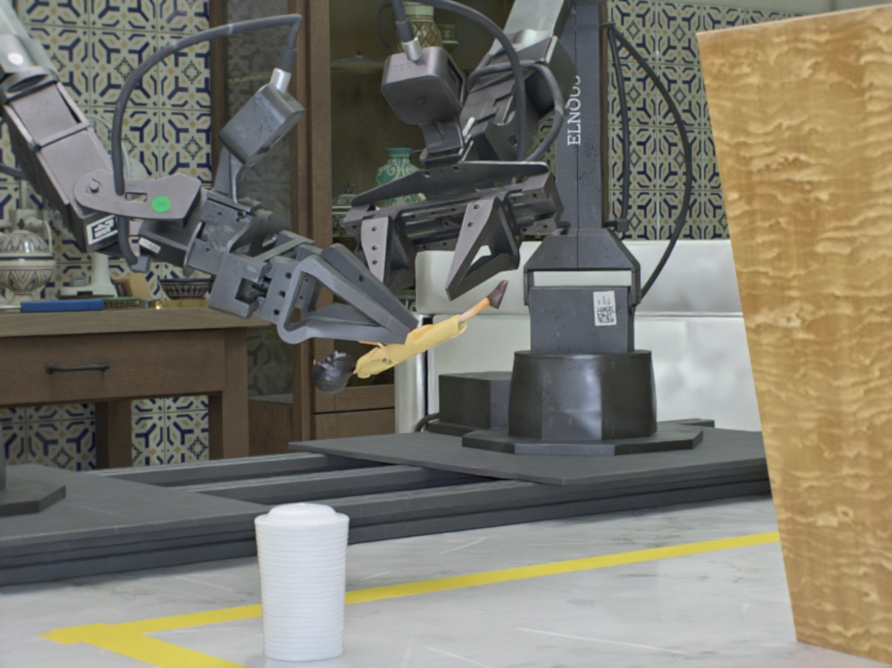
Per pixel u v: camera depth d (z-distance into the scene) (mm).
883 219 998
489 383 1860
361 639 1111
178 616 1185
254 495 1579
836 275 1032
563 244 1787
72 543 1322
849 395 1034
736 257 1099
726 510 1622
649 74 1830
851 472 1039
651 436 1770
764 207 1074
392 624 1154
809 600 1080
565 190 1788
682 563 1360
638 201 5454
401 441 1841
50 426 4403
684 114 5549
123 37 4484
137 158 4514
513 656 1062
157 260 1302
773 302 1077
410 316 1286
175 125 4571
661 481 1647
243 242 1232
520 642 1098
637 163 5447
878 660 1038
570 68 1540
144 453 4548
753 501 1675
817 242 1042
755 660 1045
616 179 5402
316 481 1614
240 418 4050
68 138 1284
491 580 1299
